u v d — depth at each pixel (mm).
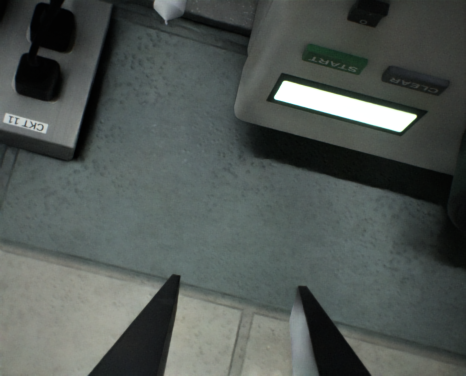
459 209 598
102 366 157
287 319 756
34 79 690
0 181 741
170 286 174
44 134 714
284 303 759
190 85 787
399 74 543
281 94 614
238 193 773
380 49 527
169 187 764
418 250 789
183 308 744
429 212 798
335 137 669
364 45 527
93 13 742
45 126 715
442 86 546
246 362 743
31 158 750
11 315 720
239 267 759
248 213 771
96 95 771
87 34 738
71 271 735
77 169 754
